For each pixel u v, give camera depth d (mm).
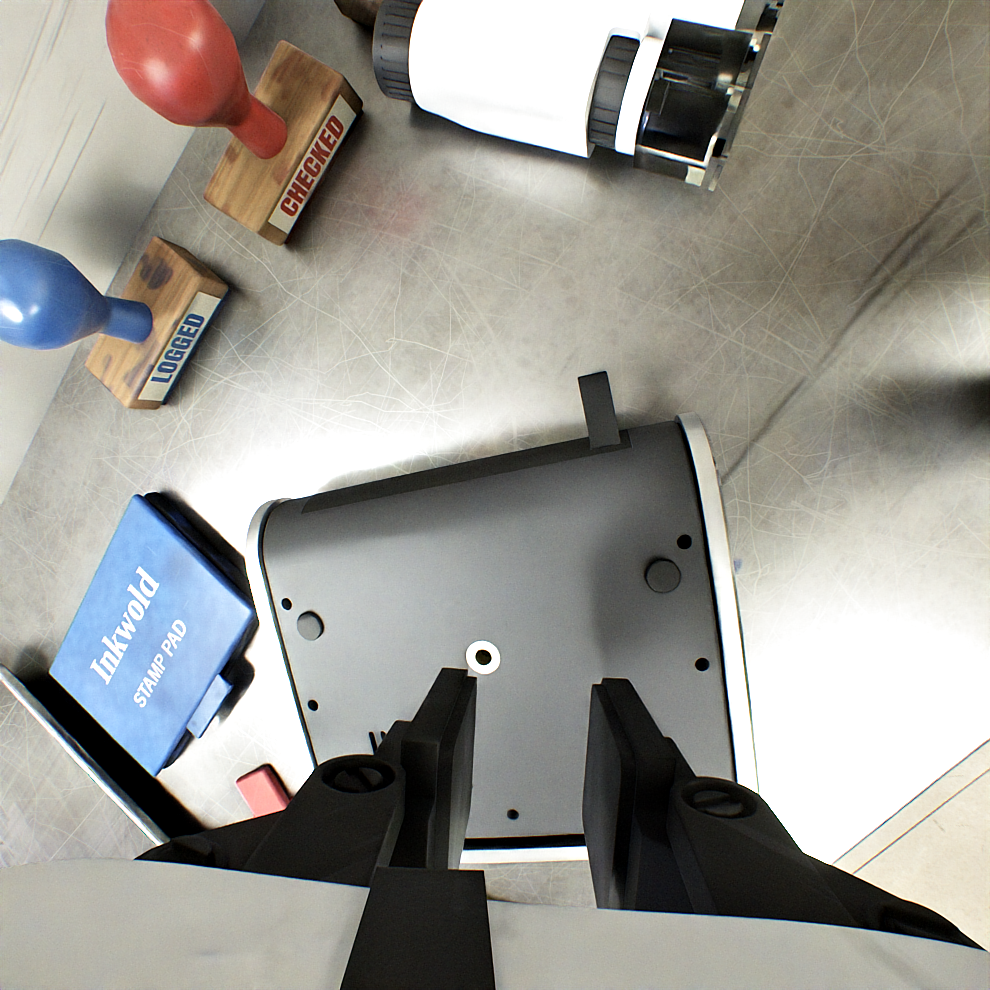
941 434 161
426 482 164
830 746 180
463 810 93
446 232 187
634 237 175
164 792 248
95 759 256
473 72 147
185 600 213
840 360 165
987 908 1004
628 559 146
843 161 158
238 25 196
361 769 68
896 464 165
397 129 186
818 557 174
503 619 155
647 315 177
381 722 168
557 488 149
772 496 175
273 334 206
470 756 102
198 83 130
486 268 186
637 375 180
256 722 230
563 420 187
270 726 228
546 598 152
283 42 170
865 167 157
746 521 178
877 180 156
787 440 172
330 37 187
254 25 193
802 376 169
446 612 159
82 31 163
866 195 158
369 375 200
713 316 172
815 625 177
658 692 148
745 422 174
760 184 164
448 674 104
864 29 153
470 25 144
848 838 182
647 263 175
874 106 154
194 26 124
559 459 154
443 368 194
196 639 214
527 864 210
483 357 190
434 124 183
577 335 183
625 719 83
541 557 151
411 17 150
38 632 254
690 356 176
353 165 191
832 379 167
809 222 162
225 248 206
